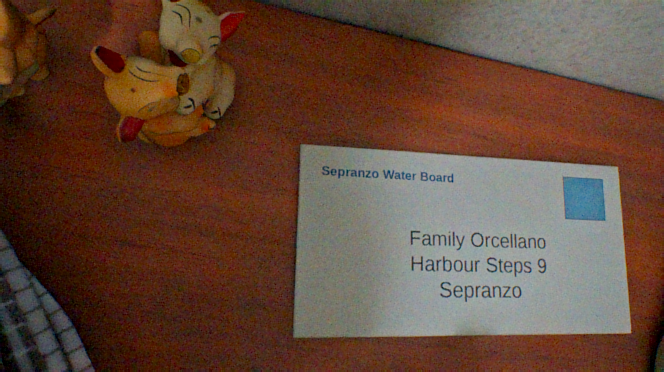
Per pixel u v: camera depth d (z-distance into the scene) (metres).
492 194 0.214
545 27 0.198
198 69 0.155
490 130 0.223
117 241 0.180
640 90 0.247
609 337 0.219
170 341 0.178
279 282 0.190
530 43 0.214
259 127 0.199
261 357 0.184
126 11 0.195
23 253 0.172
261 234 0.192
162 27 0.136
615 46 0.205
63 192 0.178
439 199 0.208
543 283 0.212
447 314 0.200
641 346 0.222
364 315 0.192
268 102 0.202
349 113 0.209
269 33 0.207
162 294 0.180
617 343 0.219
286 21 0.210
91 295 0.175
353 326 0.191
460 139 0.219
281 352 0.186
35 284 0.162
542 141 0.228
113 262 0.178
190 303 0.182
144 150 0.187
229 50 0.202
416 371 0.197
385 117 0.212
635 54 0.209
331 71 0.210
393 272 0.198
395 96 0.215
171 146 0.183
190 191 0.189
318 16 0.220
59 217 0.177
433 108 0.218
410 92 0.217
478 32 0.211
